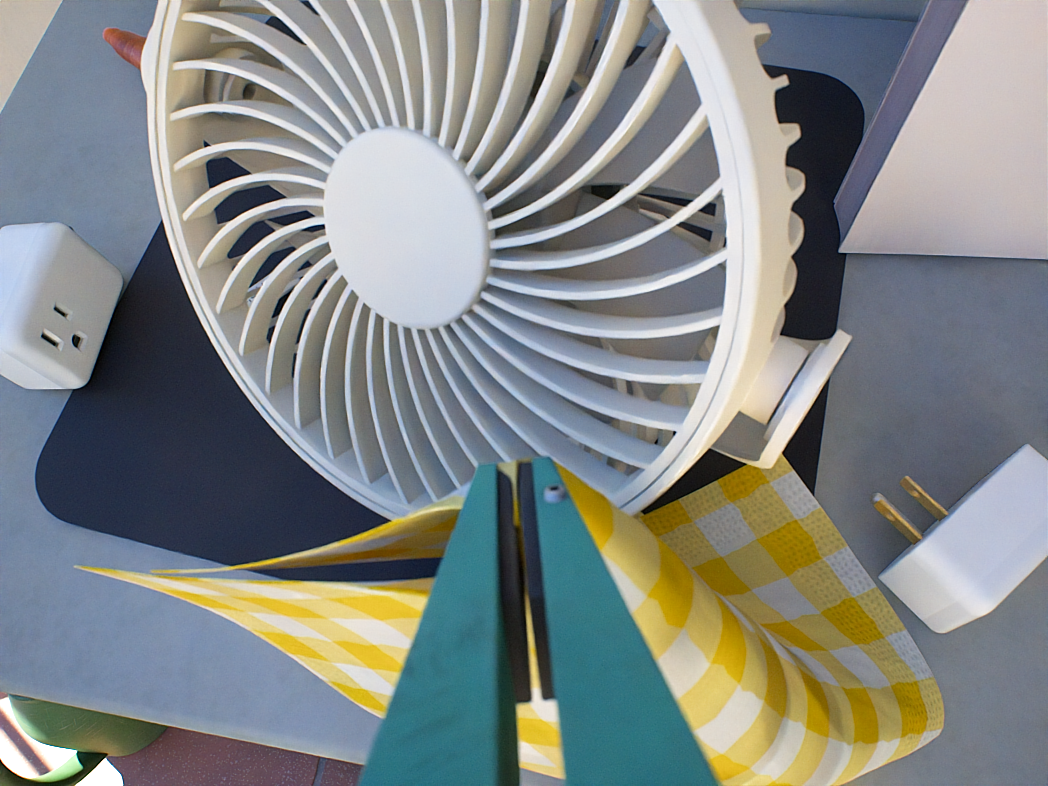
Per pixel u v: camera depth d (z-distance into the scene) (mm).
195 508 332
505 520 107
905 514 319
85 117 424
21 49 564
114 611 321
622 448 177
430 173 169
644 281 160
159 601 321
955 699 292
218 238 211
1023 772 282
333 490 332
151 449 344
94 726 782
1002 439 329
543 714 199
